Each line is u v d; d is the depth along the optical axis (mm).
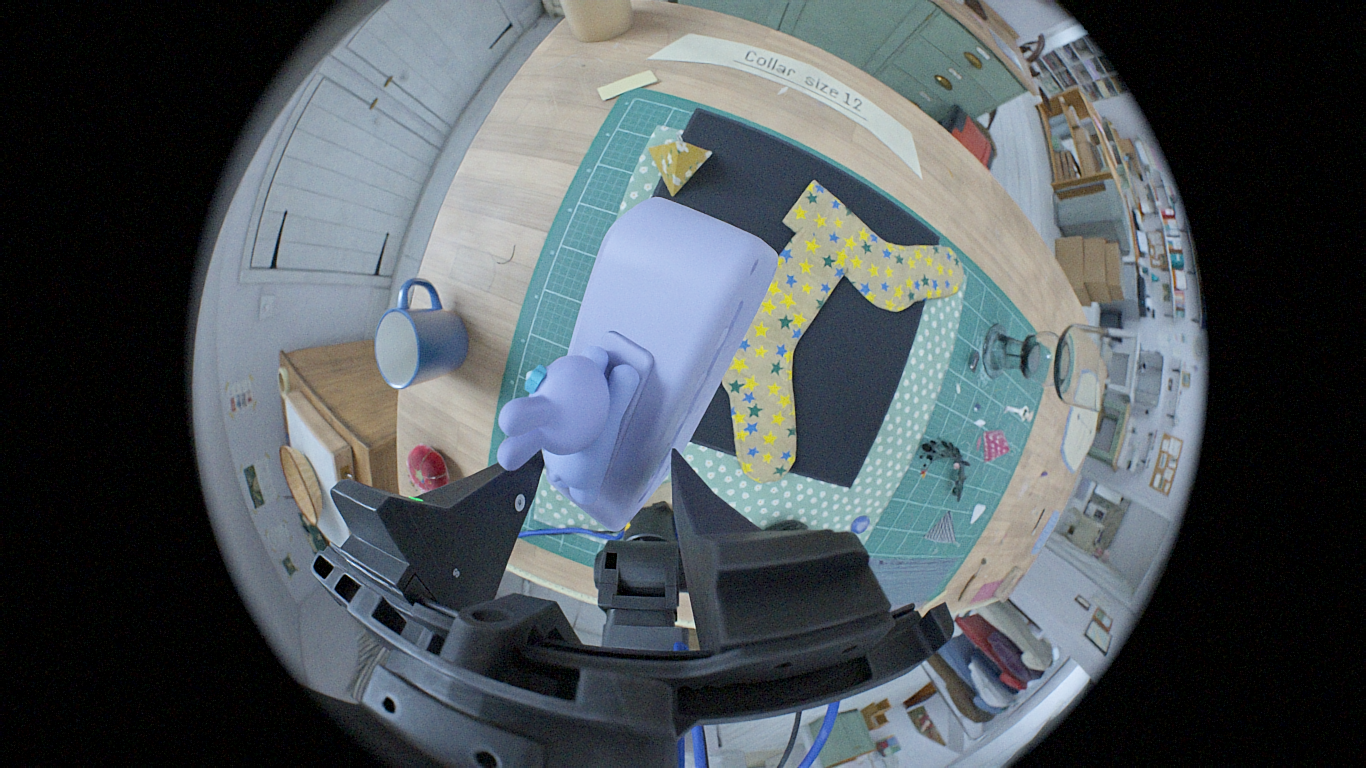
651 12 256
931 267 317
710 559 50
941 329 340
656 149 276
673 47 270
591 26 228
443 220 287
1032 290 348
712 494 85
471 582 64
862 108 294
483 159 280
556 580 364
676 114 287
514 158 284
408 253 1099
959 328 342
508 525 89
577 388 69
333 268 675
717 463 344
